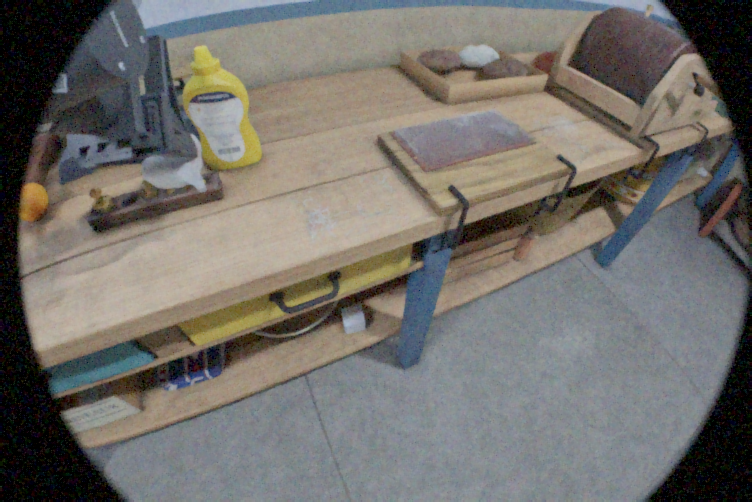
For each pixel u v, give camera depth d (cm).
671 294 131.3
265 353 90.5
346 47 79.9
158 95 23.3
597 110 71.6
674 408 97.8
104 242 41.3
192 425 93.0
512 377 107.4
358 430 95.3
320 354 91.0
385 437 94.2
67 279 36.9
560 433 94.9
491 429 96.1
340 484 85.2
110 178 51.1
